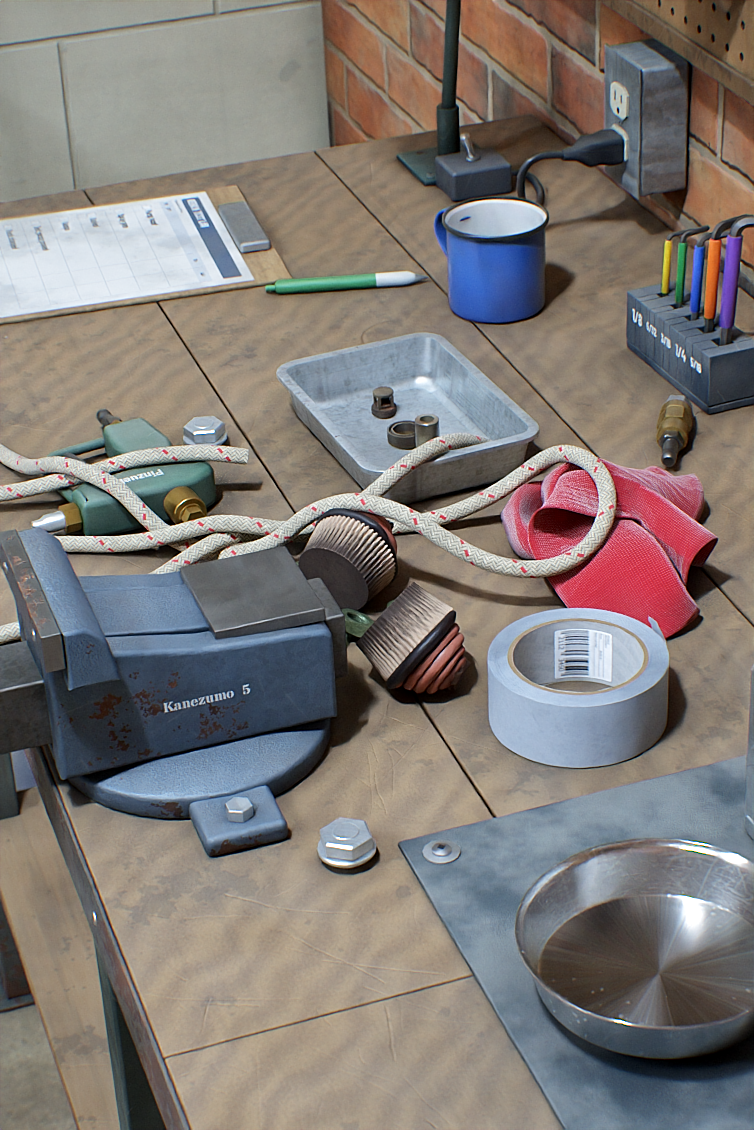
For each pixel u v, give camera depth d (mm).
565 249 2066
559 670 1477
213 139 3039
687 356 1792
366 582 1536
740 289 1978
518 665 1451
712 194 2007
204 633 1375
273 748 1397
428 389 1835
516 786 1389
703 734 1426
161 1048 1209
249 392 1852
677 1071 1172
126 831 1368
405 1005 1229
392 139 2318
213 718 1385
